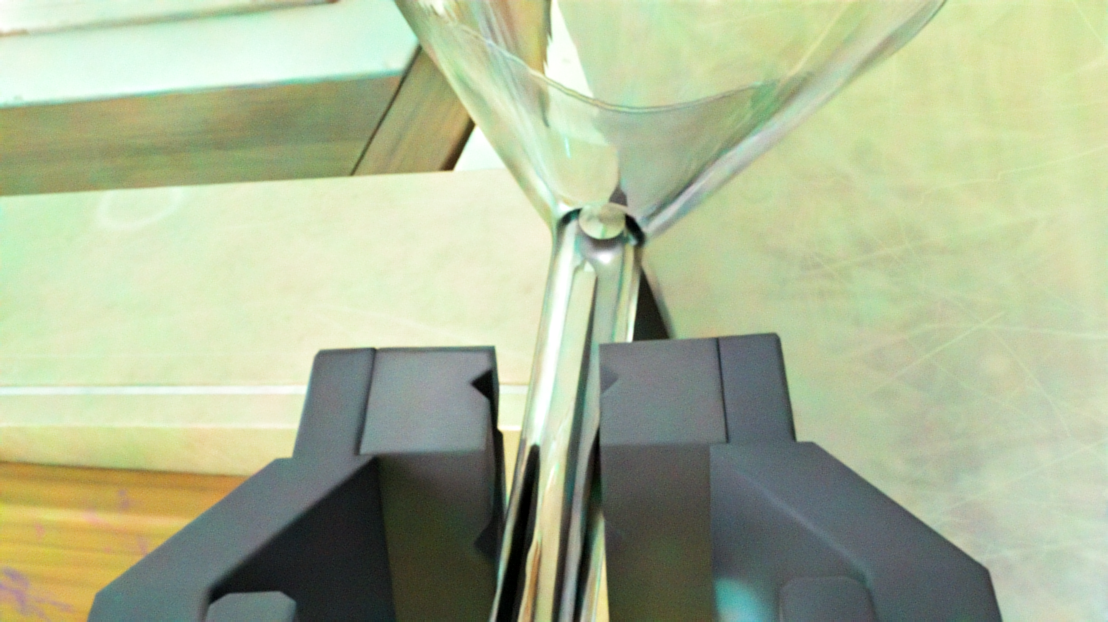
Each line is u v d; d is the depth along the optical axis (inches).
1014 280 12.41
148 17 24.08
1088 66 11.10
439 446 5.72
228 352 15.39
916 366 13.22
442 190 16.09
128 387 15.54
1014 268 12.34
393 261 15.58
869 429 13.80
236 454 14.94
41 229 17.61
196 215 16.97
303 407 5.93
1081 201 11.80
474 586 5.96
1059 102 11.33
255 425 14.62
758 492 5.45
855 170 12.16
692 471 5.71
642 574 5.92
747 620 5.76
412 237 15.74
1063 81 11.22
